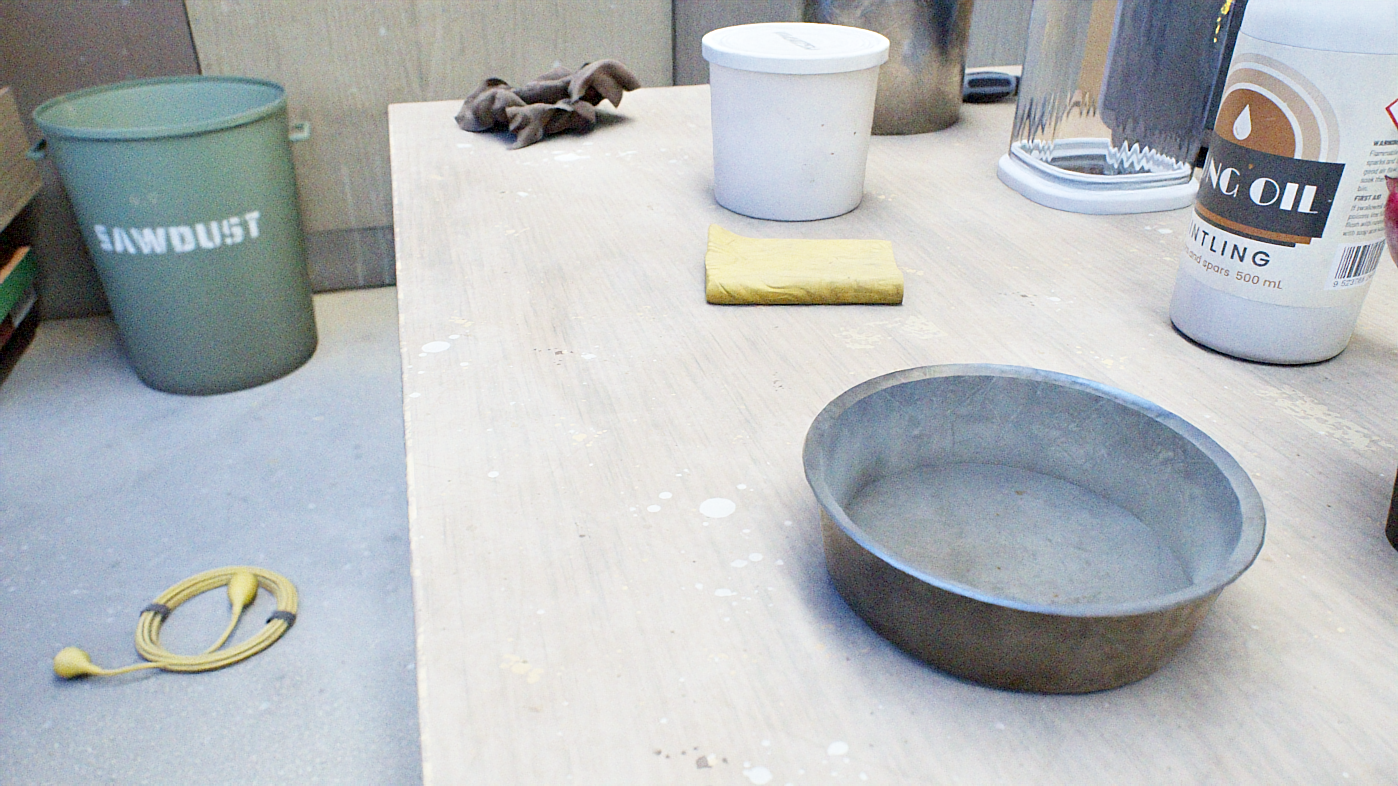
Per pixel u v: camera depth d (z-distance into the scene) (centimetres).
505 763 25.0
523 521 33.7
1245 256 41.9
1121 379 42.4
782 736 25.7
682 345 45.1
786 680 27.4
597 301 49.3
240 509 179.6
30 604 157.7
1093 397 33.9
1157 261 53.9
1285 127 39.2
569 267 53.1
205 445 198.1
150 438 200.4
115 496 183.1
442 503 34.6
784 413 39.9
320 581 162.5
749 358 44.0
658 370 43.0
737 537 32.9
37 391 217.0
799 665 27.9
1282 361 43.1
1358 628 29.2
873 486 34.8
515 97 75.1
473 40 241.6
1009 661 26.0
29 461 193.1
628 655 28.2
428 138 75.0
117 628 153.0
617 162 69.7
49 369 225.8
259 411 209.7
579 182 65.8
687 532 33.2
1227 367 43.3
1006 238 56.9
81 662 142.1
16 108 216.0
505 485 35.5
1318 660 28.1
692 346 45.0
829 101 55.7
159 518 177.2
